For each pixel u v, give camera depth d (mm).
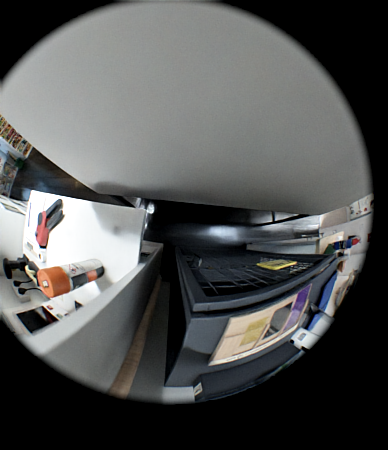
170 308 520
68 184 1404
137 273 231
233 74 54
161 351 192
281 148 116
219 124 118
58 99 69
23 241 298
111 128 140
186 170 239
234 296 142
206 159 193
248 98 72
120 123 132
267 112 77
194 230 1182
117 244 311
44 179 1485
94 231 322
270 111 74
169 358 143
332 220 965
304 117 50
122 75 66
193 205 1258
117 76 66
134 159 219
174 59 51
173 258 1107
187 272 298
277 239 1081
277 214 1178
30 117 69
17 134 1161
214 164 203
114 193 465
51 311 119
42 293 222
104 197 1317
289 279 136
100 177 316
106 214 337
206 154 180
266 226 1145
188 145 167
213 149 166
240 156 166
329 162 69
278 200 307
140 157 211
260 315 92
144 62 54
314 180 139
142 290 287
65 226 327
